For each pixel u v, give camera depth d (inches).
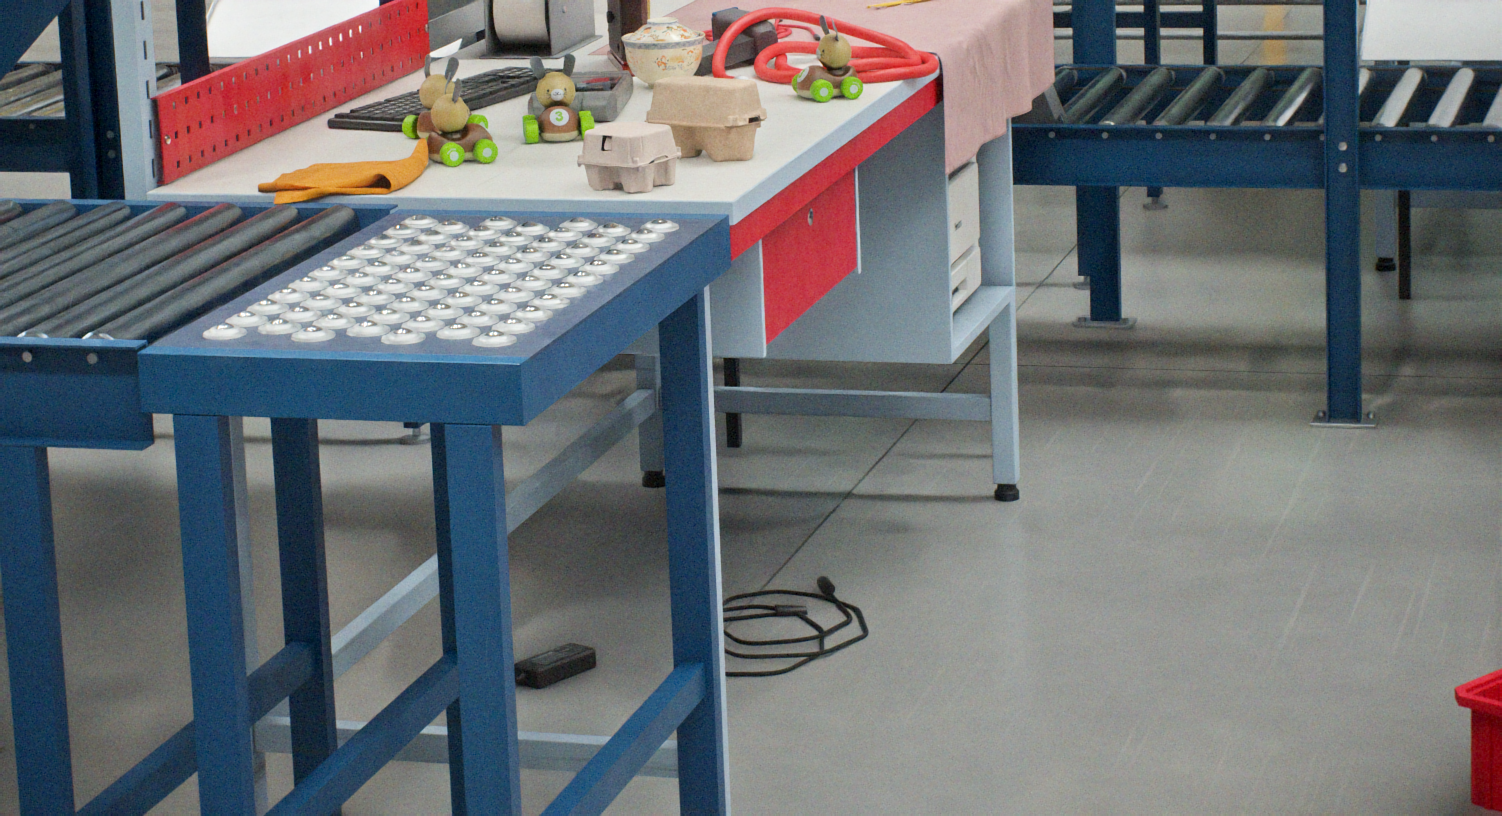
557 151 190.17
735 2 241.25
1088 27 298.70
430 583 217.03
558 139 192.27
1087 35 298.85
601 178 178.80
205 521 151.89
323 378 149.04
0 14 210.43
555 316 154.44
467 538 148.52
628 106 202.95
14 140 298.31
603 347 156.42
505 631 149.26
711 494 177.12
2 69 210.77
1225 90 295.11
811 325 229.74
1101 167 272.12
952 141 218.28
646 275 162.06
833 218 198.37
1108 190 300.82
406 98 204.23
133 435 153.32
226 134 192.23
